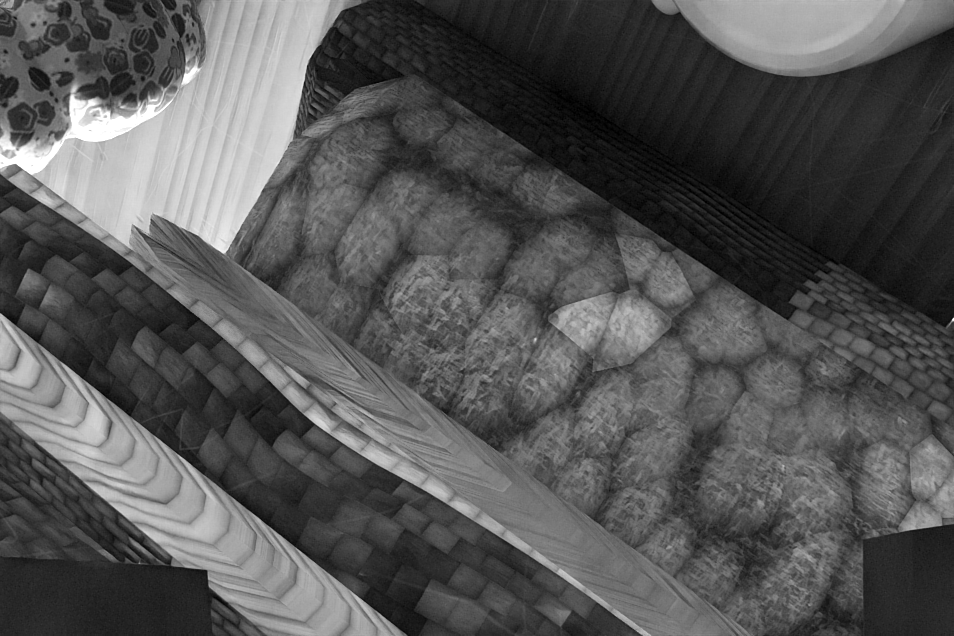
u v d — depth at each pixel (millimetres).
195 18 357
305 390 185
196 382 180
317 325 235
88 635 96
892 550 112
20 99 316
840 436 229
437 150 250
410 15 323
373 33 316
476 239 236
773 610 220
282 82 374
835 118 299
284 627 165
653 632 211
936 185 294
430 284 237
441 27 324
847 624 217
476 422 234
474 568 173
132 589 103
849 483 221
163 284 190
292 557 173
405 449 222
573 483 229
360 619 170
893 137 294
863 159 300
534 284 232
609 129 313
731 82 308
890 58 288
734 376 231
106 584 99
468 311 235
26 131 317
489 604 169
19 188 195
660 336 233
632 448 227
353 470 178
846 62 241
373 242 240
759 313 246
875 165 299
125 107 331
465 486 220
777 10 243
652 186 302
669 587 218
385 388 229
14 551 157
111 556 164
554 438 230
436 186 243
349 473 177
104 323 184
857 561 217
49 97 321
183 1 352
